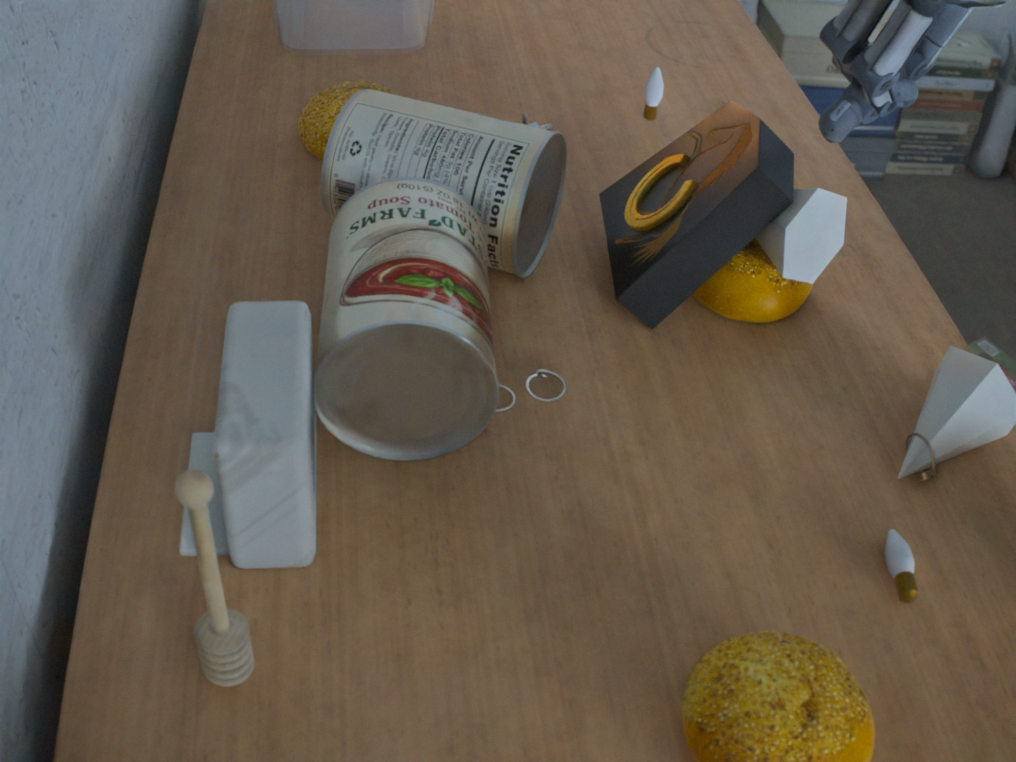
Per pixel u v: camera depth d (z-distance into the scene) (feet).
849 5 1.628
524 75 2.632
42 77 1.515
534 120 2.466
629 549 1.553
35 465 1.466
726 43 2.853
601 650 1.421
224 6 2.872
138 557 1.492
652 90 2.433
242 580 1.476
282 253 2.040
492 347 1.608
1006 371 6.249
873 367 1.881
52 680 1.480
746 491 1.647
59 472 1.593
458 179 1.868
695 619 1.464
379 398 1.589
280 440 1.343
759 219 1.822
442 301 1.551
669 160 1.974
